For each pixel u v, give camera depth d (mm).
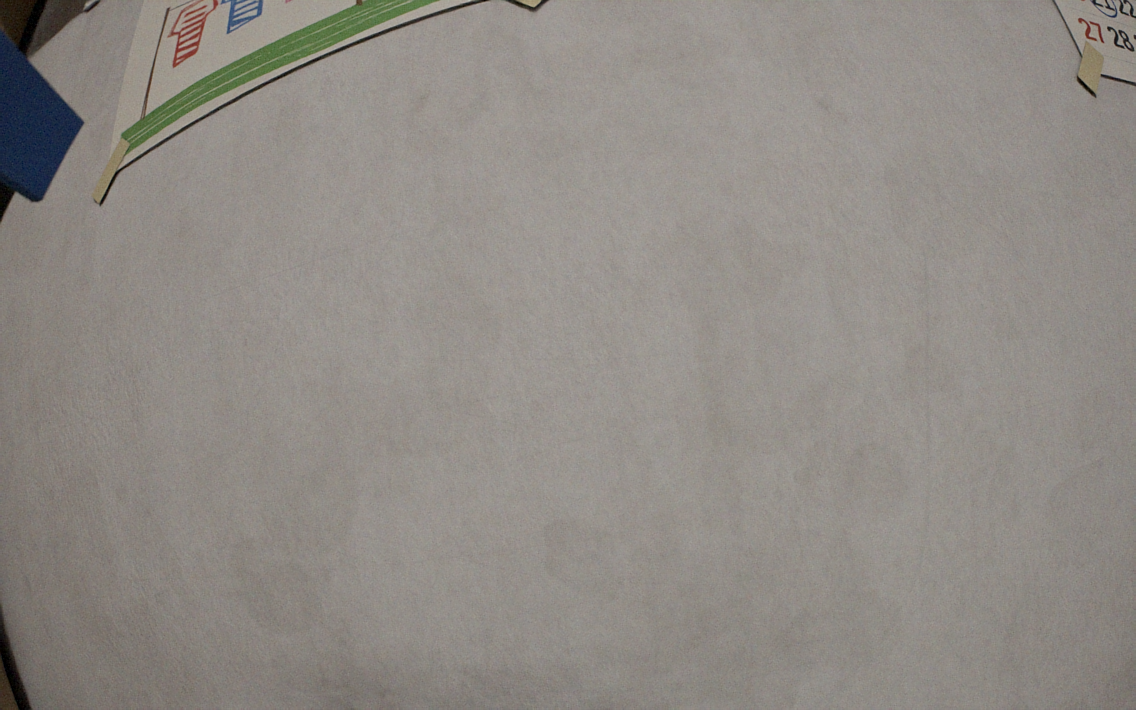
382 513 186
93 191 202
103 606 194
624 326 184
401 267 189
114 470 196
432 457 186
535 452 184
